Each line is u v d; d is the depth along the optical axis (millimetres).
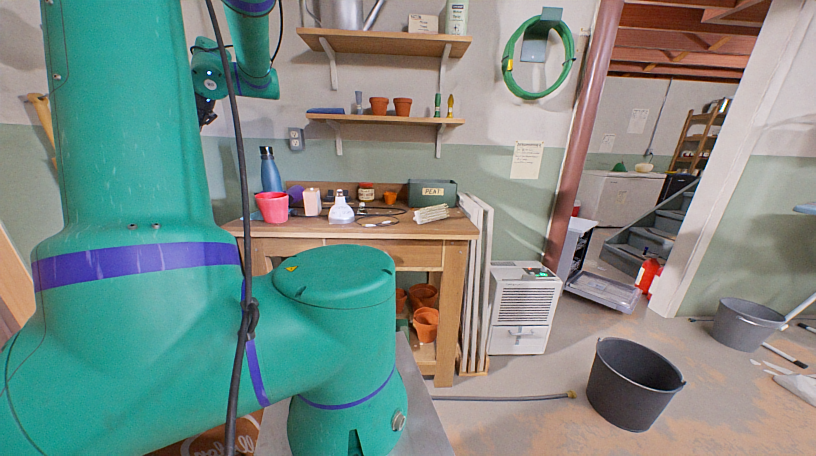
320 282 285
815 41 1212
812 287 1755
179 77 293
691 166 3913
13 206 559
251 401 254
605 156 4155
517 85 1150
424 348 1223
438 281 1556
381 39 1003
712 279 1691
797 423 1070
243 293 272
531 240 1533
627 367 1192
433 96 1237
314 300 263
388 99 1141
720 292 1734
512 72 1213
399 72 1195
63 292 200
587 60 1197
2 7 536
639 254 2408
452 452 375
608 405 1054
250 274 252
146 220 236
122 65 248
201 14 1078
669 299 1746
